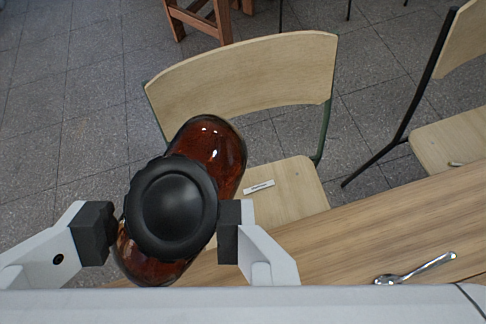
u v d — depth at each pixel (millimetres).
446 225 412
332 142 1335
